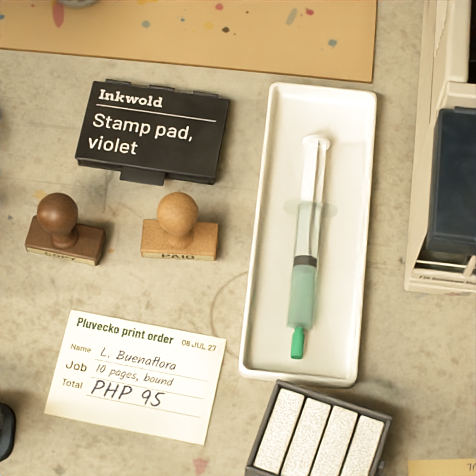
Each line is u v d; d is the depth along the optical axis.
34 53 0.894
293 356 0.786
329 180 0.850
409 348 0.804
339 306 0.813
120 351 0.801
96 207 0.844
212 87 0.883
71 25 0.900
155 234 0.819
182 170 0.839
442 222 0.688
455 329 0.809
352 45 0.894
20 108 0.875
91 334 0.805
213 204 0.845
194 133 0.851
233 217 0.841
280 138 0.863
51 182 0.851
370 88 0.883
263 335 0.804
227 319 0.812
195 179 0.846
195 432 0.779
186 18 0.903
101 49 0.892
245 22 0.902
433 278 0.787
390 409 0.787
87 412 0.784
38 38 0.896
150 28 0.899
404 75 0.888
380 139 0.866
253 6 0.907
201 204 0.845
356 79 0.883
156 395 0.789
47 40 0.895
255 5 0.908
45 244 0.815
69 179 0.852
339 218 0.838
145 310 0.814
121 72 0.887
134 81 0.884
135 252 0.831
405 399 0.790
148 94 0.863
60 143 0.864
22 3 0.908
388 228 0.839
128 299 0.817
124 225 0.839
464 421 0.784
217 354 0.800
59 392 0.789
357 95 0.866
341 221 0.837
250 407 0.788
